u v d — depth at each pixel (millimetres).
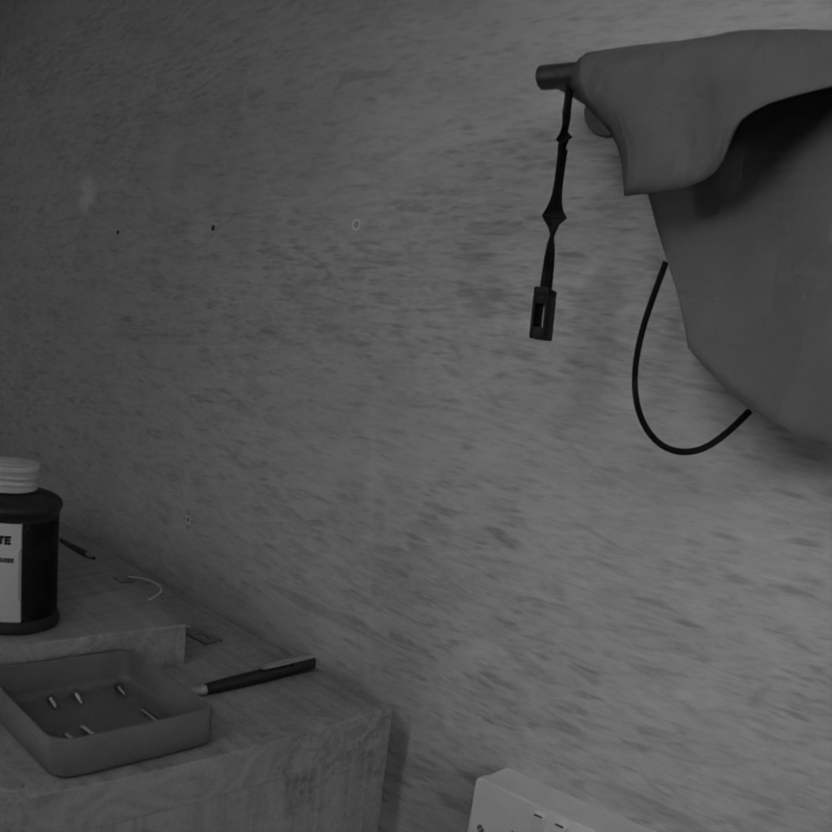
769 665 520
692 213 508
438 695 702
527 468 650
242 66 910
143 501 1015
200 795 540
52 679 579
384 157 756
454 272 700
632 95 476
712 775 540
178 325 969
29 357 1272
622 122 486
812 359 440
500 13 672
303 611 815
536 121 648
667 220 520
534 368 647
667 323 576
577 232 624
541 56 645
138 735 509
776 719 514
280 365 843
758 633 526
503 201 669
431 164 719
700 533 557
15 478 594
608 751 595
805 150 448
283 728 608
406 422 731
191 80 981
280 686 686
